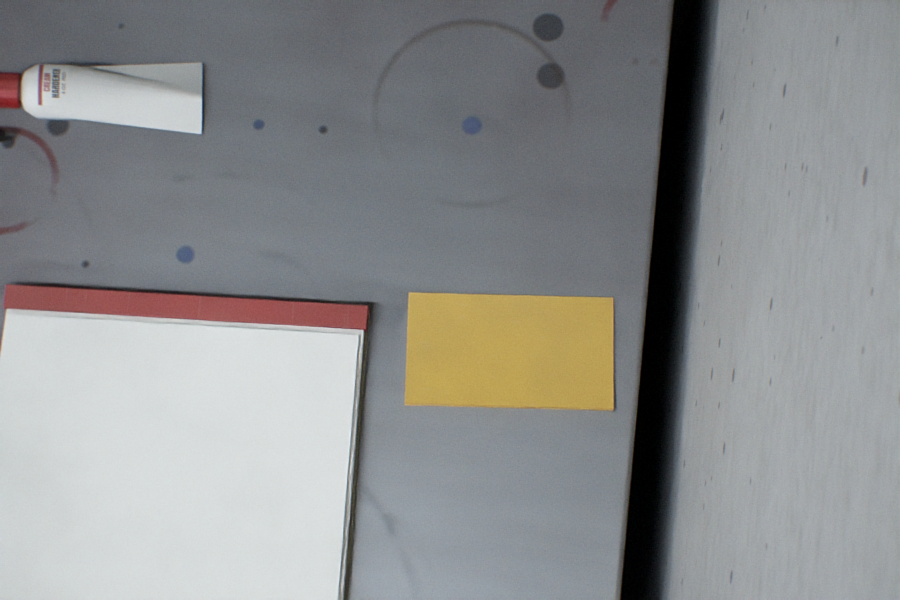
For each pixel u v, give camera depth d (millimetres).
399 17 1022
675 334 1079
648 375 1243
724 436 796
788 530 602
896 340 468
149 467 938
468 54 1016
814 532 554
